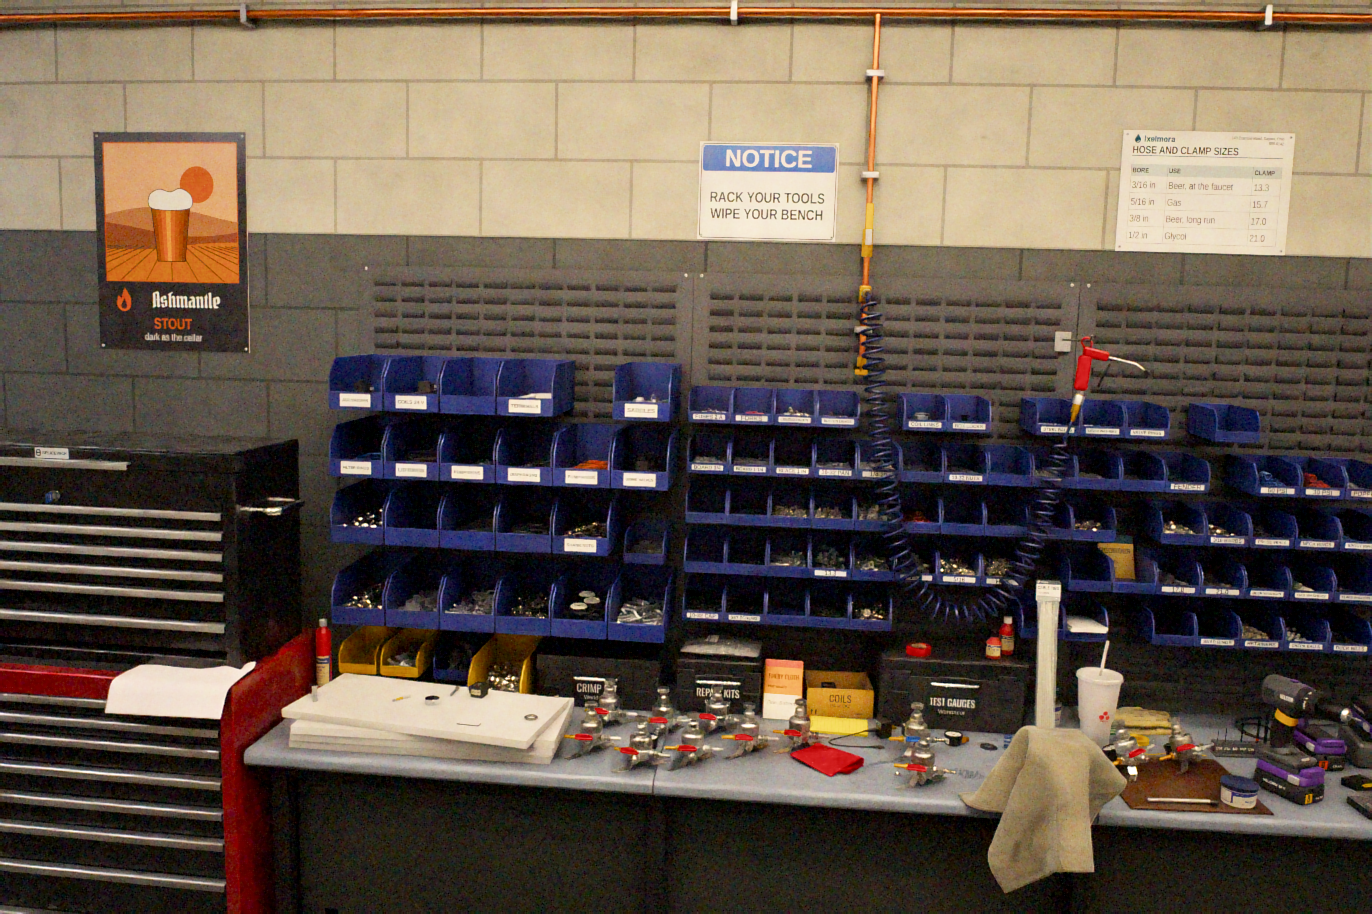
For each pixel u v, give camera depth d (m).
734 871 2.462
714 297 2.797
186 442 2.574
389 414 2.931
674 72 2.752
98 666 2.487
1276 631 2.609
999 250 2.727
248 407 2.982
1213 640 2.591
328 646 2.765
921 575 2.605
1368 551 2.529
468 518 2.894
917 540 2.816
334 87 2.845
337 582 2.741
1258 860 2.323
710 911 2.481
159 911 2.489
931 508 2.769
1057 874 2.387
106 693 2.402
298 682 2.702
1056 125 2.675
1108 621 2.805
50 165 2.952
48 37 2.906
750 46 2.725
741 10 2.663
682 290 2.808
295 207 2.897
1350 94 2.595
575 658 2.737
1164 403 2.713
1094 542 2.783
